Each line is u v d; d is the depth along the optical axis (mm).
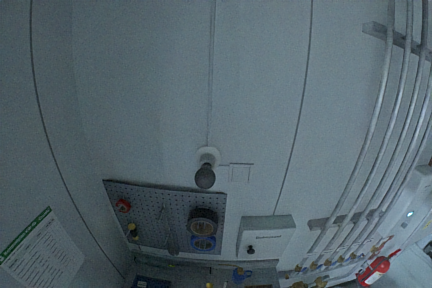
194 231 524
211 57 393
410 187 493
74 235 391
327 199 572
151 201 554
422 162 520
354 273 949
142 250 732
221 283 656
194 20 373
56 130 365
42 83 303
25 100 257
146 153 507
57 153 368
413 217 547
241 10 362
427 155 505
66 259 326
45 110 322
